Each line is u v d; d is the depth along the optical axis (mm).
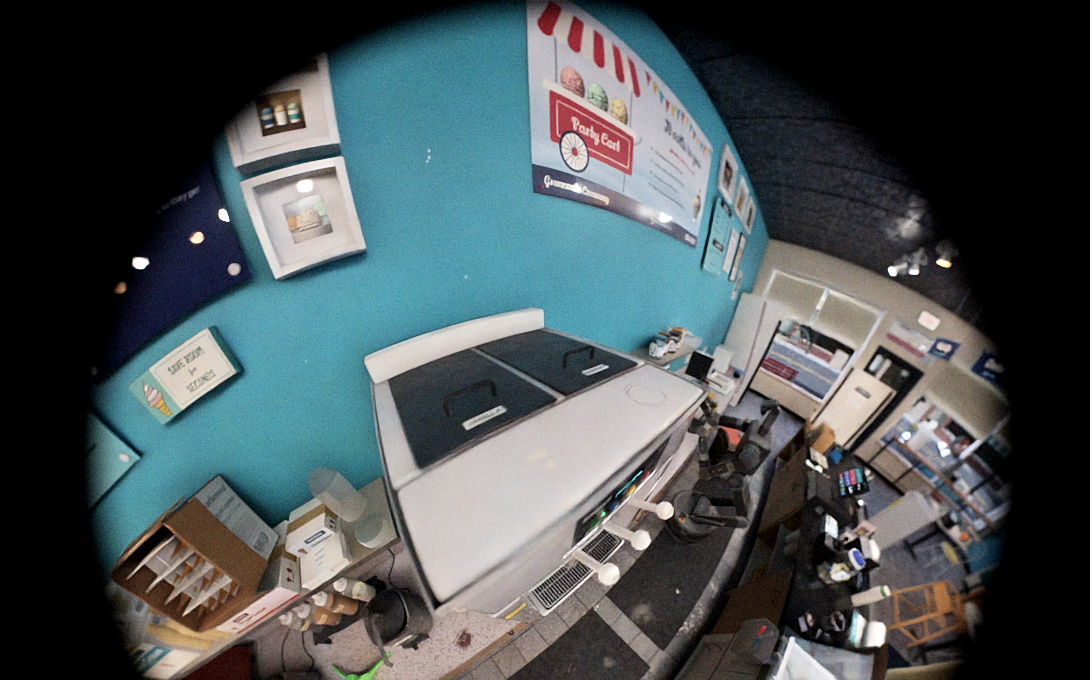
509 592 263
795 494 1361
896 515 1037
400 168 233
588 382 395
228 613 198
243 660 338
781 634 587
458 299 544
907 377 1215
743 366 2907
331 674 492
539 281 664
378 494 641
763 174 716
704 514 1604
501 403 350
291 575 384
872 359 1618
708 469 1266
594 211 575
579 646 1286
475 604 207
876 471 2044
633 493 424
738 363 2954
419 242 380
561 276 699
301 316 302
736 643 696
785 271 2196
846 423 1491
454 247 439
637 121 338
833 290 1723
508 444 292
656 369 462
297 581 395
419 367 493
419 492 238
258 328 243
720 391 1955
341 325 381
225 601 217
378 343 472
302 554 436
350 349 428
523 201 442
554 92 208
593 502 247
